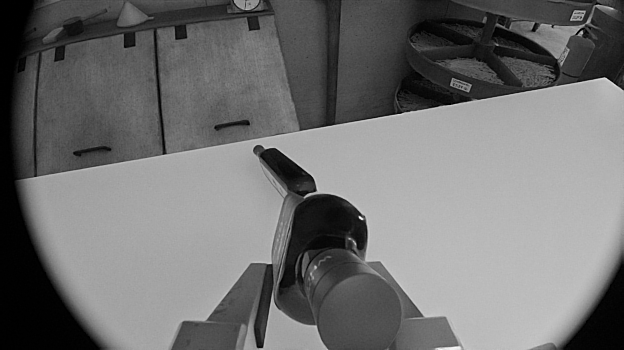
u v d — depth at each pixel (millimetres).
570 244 377
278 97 967
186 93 905
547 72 1126
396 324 60
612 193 448
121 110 846
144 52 911
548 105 661
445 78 1070
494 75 1103
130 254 354
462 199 444
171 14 1038
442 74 1073
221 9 1077
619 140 564
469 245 383
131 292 315
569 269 347
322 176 474
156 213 406
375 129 572
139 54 905
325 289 61
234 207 422
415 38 1356
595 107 664
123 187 439
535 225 405
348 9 1323
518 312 310
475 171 491
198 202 426
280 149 520
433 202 439
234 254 366
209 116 901
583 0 905
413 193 452
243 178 466
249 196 439
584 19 840
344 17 1342
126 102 856
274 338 292
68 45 858
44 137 767
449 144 543
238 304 78
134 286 322
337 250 87
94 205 407
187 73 923
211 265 352
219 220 404
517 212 424
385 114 1858
